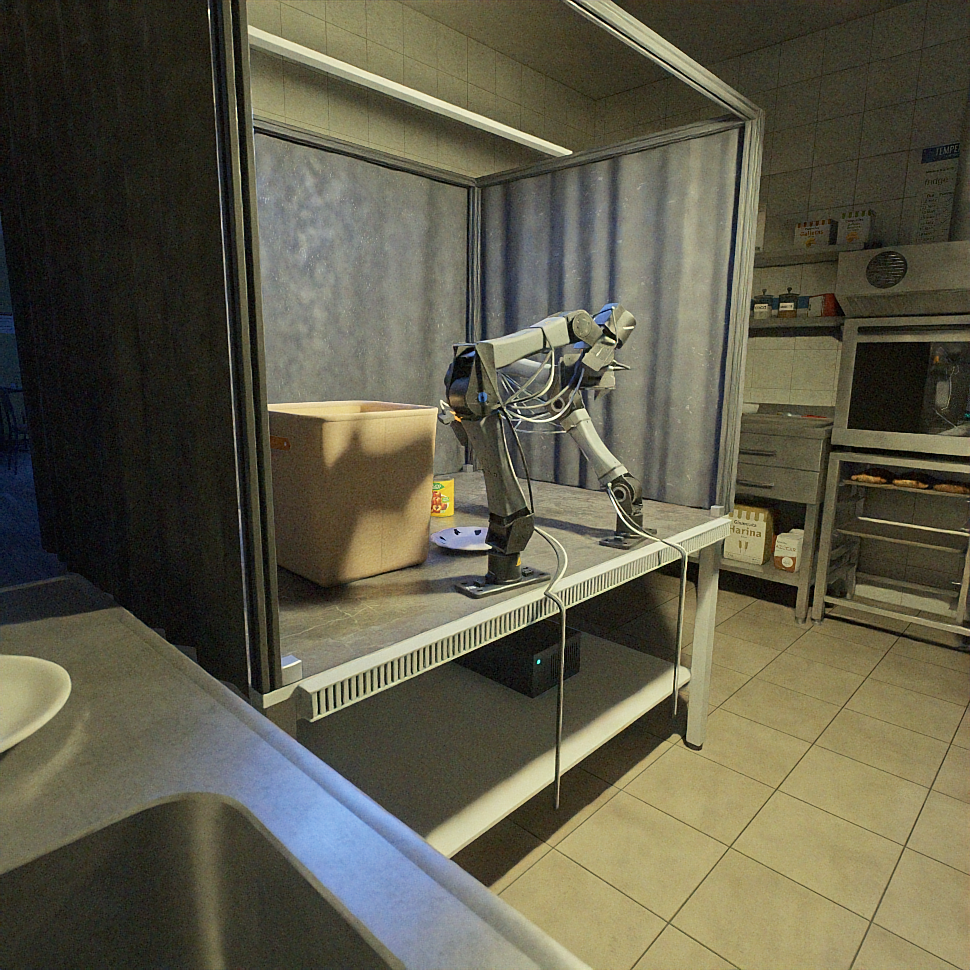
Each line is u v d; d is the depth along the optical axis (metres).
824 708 2.217
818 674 2.457
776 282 3.360
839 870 1.512
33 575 3.485
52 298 1.136
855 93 3.014
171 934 0.433
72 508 1.210
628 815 1.689
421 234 2.215
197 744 0.480
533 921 1.368
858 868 1.519
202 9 0.685
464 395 1.116
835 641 2.748
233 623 0.836
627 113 3.808
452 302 2.369
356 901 0.343
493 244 2.348
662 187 1.882
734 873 1.501
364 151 1.974
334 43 2.674
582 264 2.112
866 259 2.441
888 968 1.269
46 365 1.233
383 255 2.132
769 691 2.328
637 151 1.924
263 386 0.783
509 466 1.185
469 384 1.108
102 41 0.883
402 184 2.142
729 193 1.746
